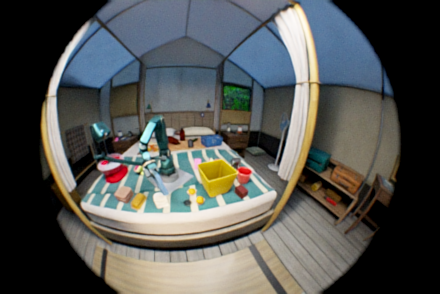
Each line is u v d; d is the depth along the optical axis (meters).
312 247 0.401
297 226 0.714
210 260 0.283
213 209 0.500
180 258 0.468
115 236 0.293
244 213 0.552
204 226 0.487
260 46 1.180
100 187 0.402
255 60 1.613
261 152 2.549
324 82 0.978
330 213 0.684
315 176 1.329
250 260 0.276
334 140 0.997
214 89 2.168
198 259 0.489
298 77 0.429
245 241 0.671
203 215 0.466
